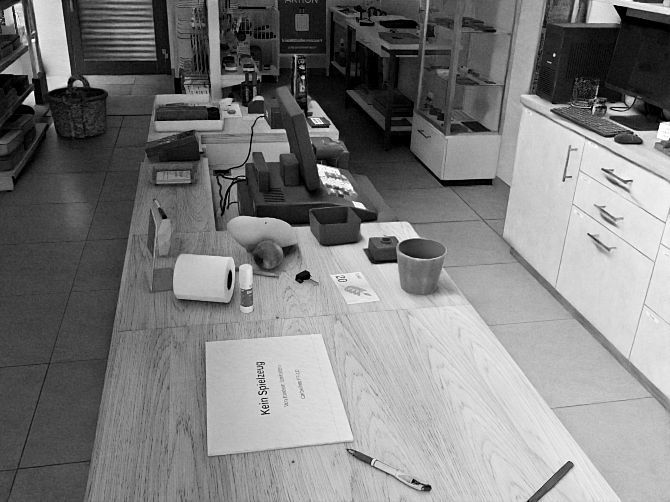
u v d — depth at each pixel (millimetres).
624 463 2302
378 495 924
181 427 1036
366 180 2140
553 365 2817
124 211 4166
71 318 3023
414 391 1137
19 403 2481
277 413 1067
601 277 2839
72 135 5468
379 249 1561
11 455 2239
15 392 2537
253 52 7632
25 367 2681
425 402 1111
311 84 7780
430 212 4321
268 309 1366
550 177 3200
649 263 2529
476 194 4651
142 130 5812
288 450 998
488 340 1289
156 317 1324
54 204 4230
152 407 1077
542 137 3251
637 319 2619
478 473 969
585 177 2912
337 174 2027
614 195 2717
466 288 3407
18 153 4530
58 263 3504
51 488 2115
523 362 2830
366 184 2106
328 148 2185
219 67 4323
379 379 1164
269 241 1510
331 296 1423
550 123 3171
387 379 1165
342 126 6152
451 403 1111
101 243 3740
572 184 3016
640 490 2191
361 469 968
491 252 3805
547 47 3224
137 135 5670
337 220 1741
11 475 2158
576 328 3092
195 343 1246
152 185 1991
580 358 2871
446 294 1448
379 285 1475
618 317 2738
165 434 1021
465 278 3506
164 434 1021
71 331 2928
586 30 3094
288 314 1351
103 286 3299
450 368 1201
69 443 2300
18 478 2148
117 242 3758
